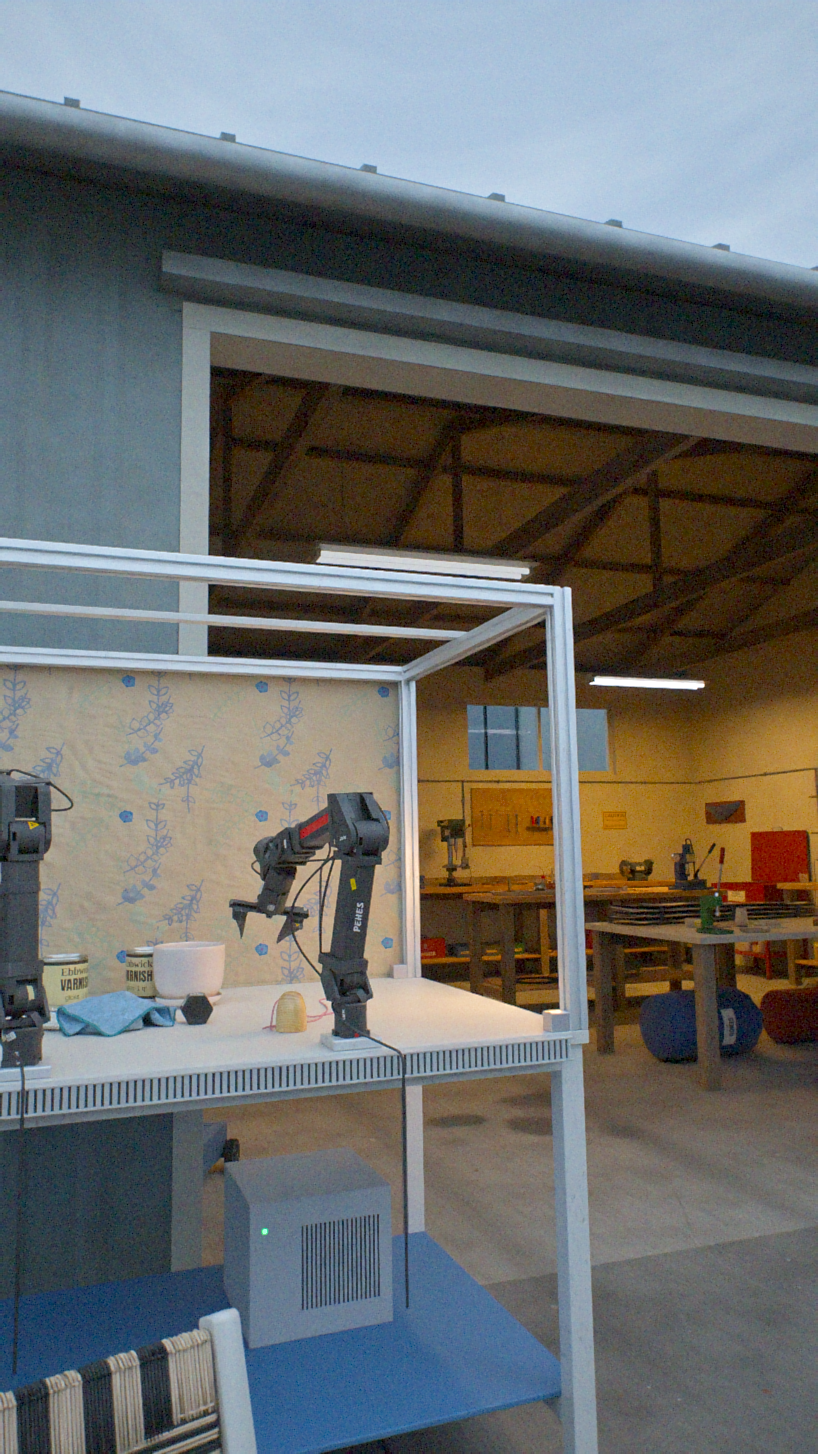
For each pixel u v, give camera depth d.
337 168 2.628
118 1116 1.594
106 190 2.871
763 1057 5.797
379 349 3.091
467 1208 3.439
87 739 2.544
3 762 2.466
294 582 1.803
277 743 2.719
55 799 2.498
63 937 2.464
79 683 2.554
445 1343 2.028
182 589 2.789
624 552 8.966
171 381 2.863
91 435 2.767
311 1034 1.904
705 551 9.117
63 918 2.469
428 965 9.878
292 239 3.049
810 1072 5.394
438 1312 2.165
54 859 2.479
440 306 3.067
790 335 3.674
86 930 2.485
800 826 9.542
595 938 6.123
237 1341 0.880
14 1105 1.507
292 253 3.043
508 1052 1.804
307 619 9.346
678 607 9.969
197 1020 2.035
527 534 5.837
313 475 7.475
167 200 2.929
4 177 2.777
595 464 7.769
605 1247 3.081
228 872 2.628
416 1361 1.958
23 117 2.364
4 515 2.662
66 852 2.491
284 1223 2.074
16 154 2.724
